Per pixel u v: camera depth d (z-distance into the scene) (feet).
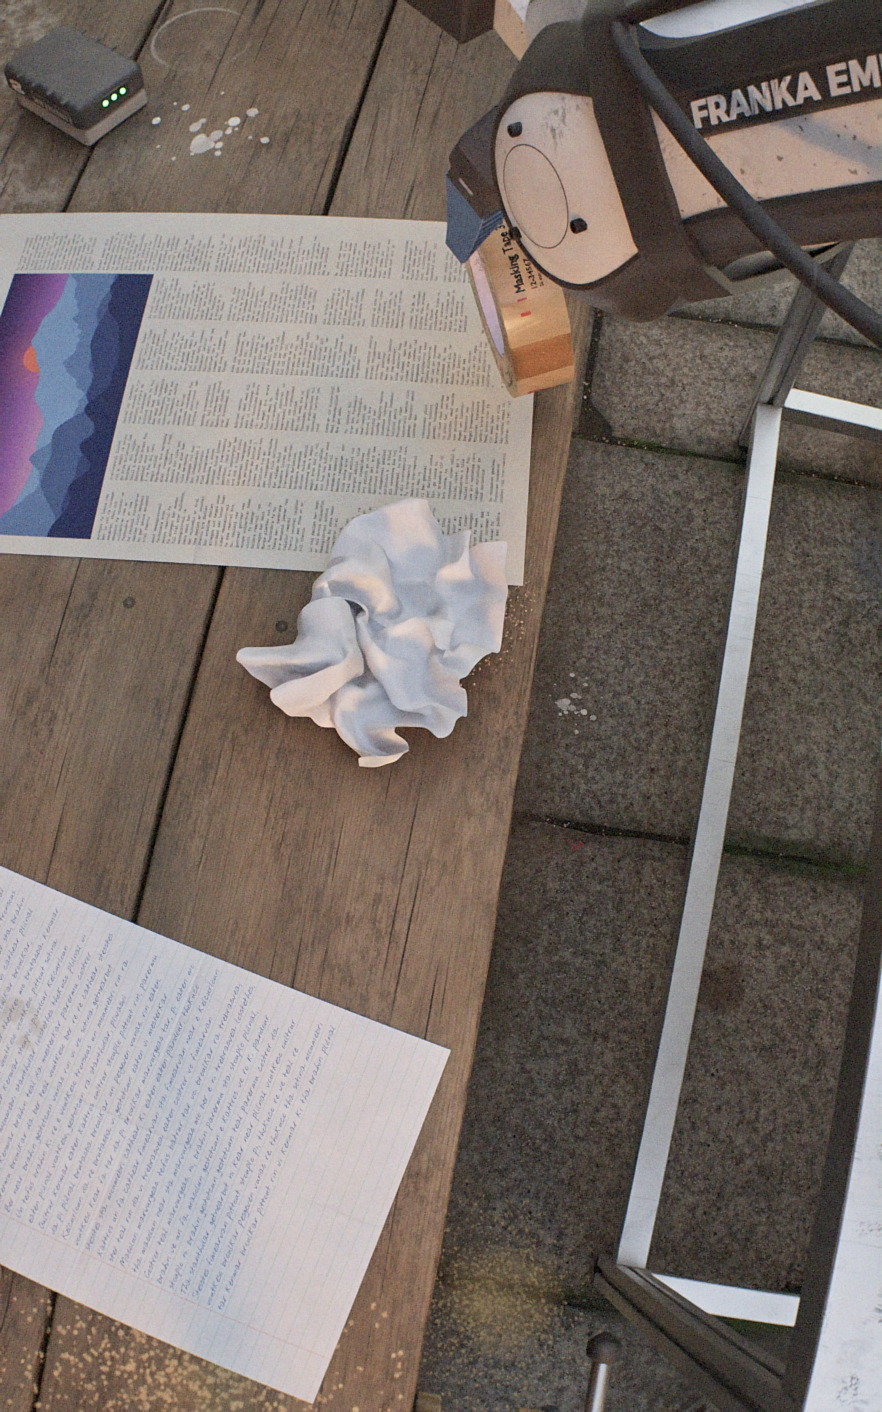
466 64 2.927
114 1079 2.055
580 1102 4.726
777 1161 4.634
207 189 2.768
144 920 2.159
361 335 2.604
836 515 5.659
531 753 5.241
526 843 5.100
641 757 5.235
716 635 5.437
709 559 5.571
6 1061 2.062
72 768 2.260
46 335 2.613
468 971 2.131
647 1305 3.318
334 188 2.807
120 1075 2.058
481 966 2.134
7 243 2.715
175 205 2.751
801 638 5.433
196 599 2.384
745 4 1.065
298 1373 1.881
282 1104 2.044
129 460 2.493
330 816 2.229
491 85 2.898
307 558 2.411
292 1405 1.863
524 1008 4.859
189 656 2.341
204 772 2.258
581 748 5.249
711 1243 4.523
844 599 5.504
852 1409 1.823
